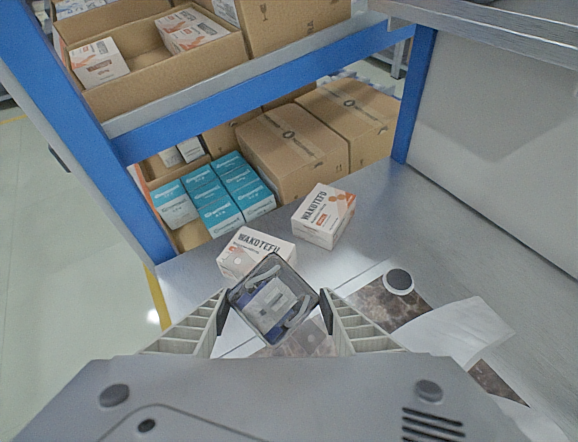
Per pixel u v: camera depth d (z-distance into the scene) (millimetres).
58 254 1450
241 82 452
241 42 446
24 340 1173
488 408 66
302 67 482
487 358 343
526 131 402
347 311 145
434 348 337
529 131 399
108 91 400
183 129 447
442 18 294
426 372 78
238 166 779
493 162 460
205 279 486
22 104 316
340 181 611
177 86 439
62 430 59
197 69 438
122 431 59
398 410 65
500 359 341
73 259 1422
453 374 77
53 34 739
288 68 471
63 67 320
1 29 267
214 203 708
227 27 475
